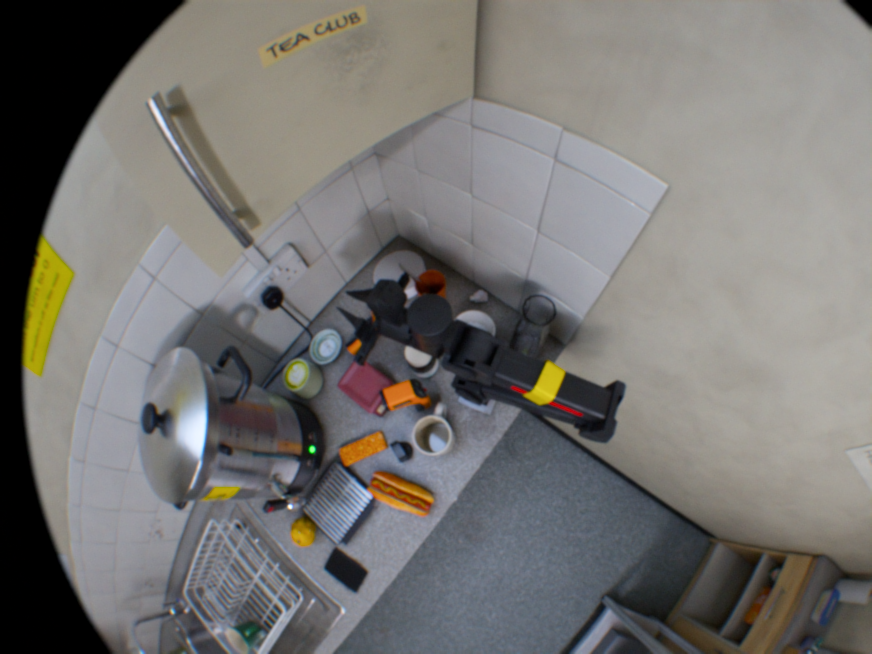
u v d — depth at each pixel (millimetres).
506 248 588
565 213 422
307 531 513
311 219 519
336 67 143
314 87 144
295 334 684
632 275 450
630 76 199
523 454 1555
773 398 416
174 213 106
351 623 493
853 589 447
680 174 266
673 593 1354
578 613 1297
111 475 183
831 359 272
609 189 342
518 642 1215
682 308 431
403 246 818
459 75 260
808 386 336
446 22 174
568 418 519
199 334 390
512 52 231
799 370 334
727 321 384
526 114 307
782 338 325
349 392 601
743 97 145
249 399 383
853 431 296
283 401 518
